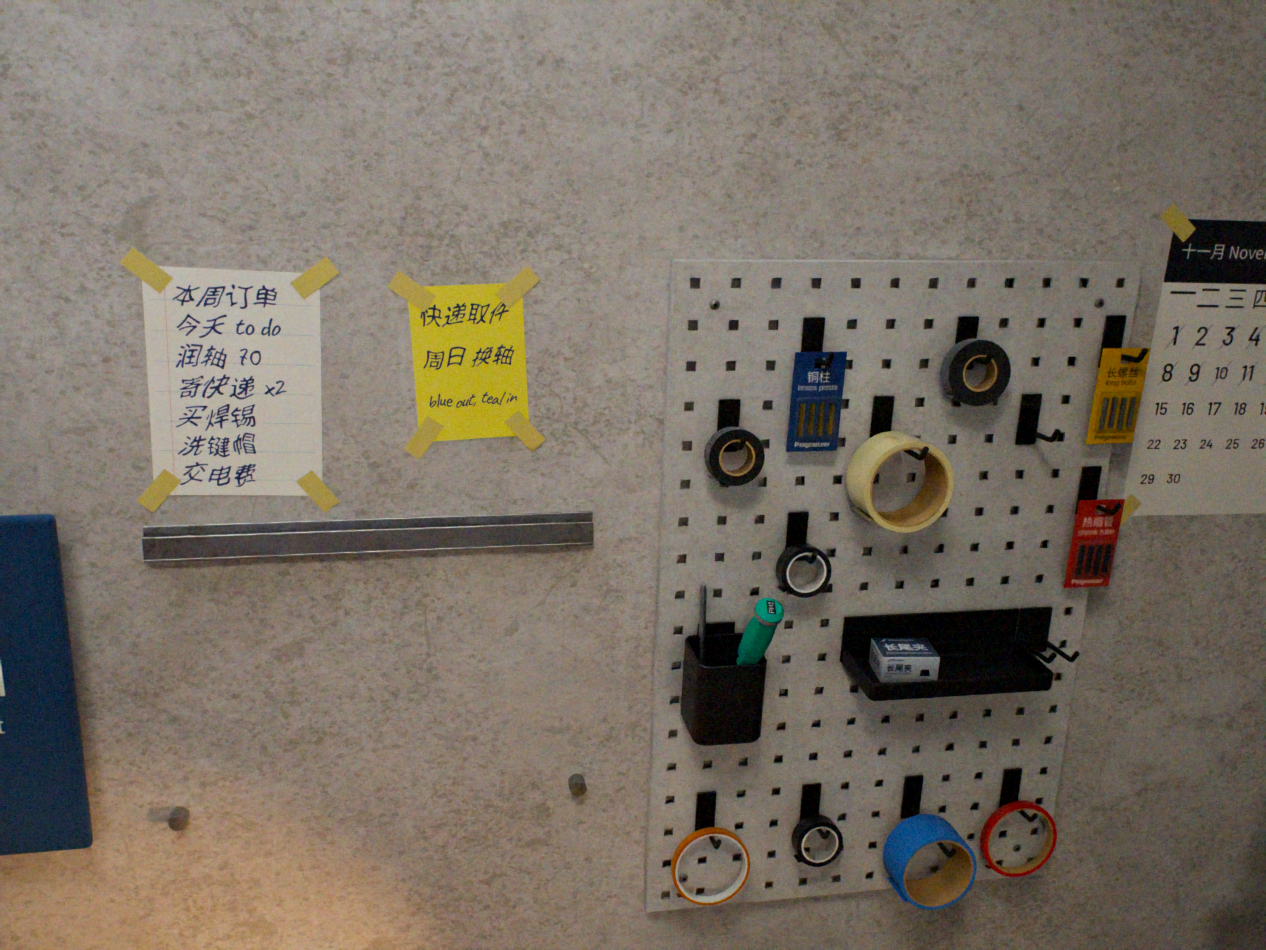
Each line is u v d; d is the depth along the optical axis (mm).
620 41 1088
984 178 1195
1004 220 1213
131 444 1113
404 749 1263
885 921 1458
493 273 1129
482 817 1306
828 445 1199
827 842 1380
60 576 1085
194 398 1111
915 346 1213
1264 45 1210
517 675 1262
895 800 1381
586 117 1103
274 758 1237
